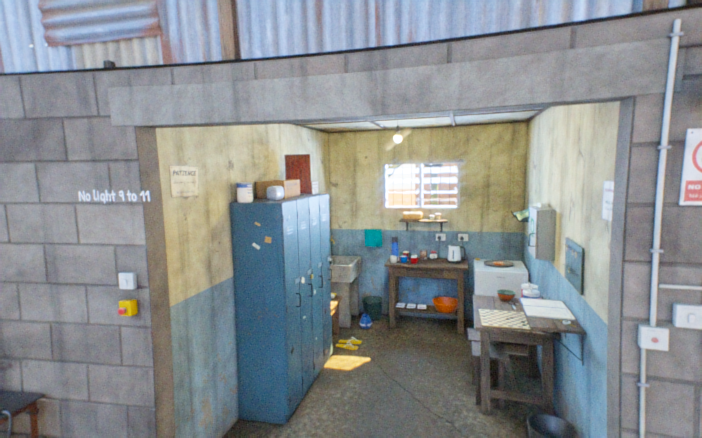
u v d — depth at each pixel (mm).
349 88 1981
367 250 5863
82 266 2513
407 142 5536
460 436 3307
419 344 4914
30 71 2429
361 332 5285
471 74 1837
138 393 2521
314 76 2017
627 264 1784
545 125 4048
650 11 1679
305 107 2047
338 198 5878
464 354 4657
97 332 2544
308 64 2020
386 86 1935
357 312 5875
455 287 5610
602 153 2391
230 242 3397
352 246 5913
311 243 3887
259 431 3413
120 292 2470
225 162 3317
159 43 2295
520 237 5326
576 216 2888
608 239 2274
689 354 1771
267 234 3317
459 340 5017
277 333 3402
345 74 1977
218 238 3233
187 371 2923
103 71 2319
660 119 1695
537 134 4465
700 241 1712
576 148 2924
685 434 1813
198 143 2989
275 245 3311
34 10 2459
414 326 5452
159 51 2306
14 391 2693
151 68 2245
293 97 2056
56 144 2450
